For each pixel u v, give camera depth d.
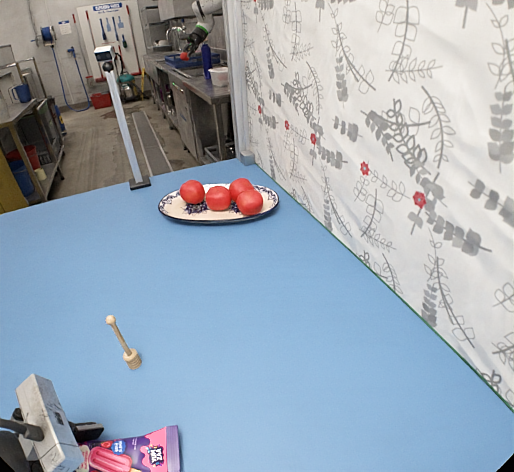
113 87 0.719
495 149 0.285
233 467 0.307
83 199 0.831
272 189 0.819
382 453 0.307
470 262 0.348
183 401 0.372
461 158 0.325
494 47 0.252
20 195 2.096
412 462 0.295
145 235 0.674
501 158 0.281
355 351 0.418
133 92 5.834
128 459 0.290
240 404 0.367
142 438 0.310
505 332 0.319
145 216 0.739
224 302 0.505
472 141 0.307
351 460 0.305
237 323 0.469
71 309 0.504
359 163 0.498
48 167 2.847
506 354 0.322
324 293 0.510
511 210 0.285
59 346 0.442
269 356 0.420
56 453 0.189
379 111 0.424
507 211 0.289
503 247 0.303
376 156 0.456
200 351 0.432
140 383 0.393
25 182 2.302
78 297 0.527
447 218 0.365
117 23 5.392
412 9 0.321
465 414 0.329
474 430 0.311
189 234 0.669
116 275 0.571
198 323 0.473
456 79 0.302
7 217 0.776
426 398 0.353
